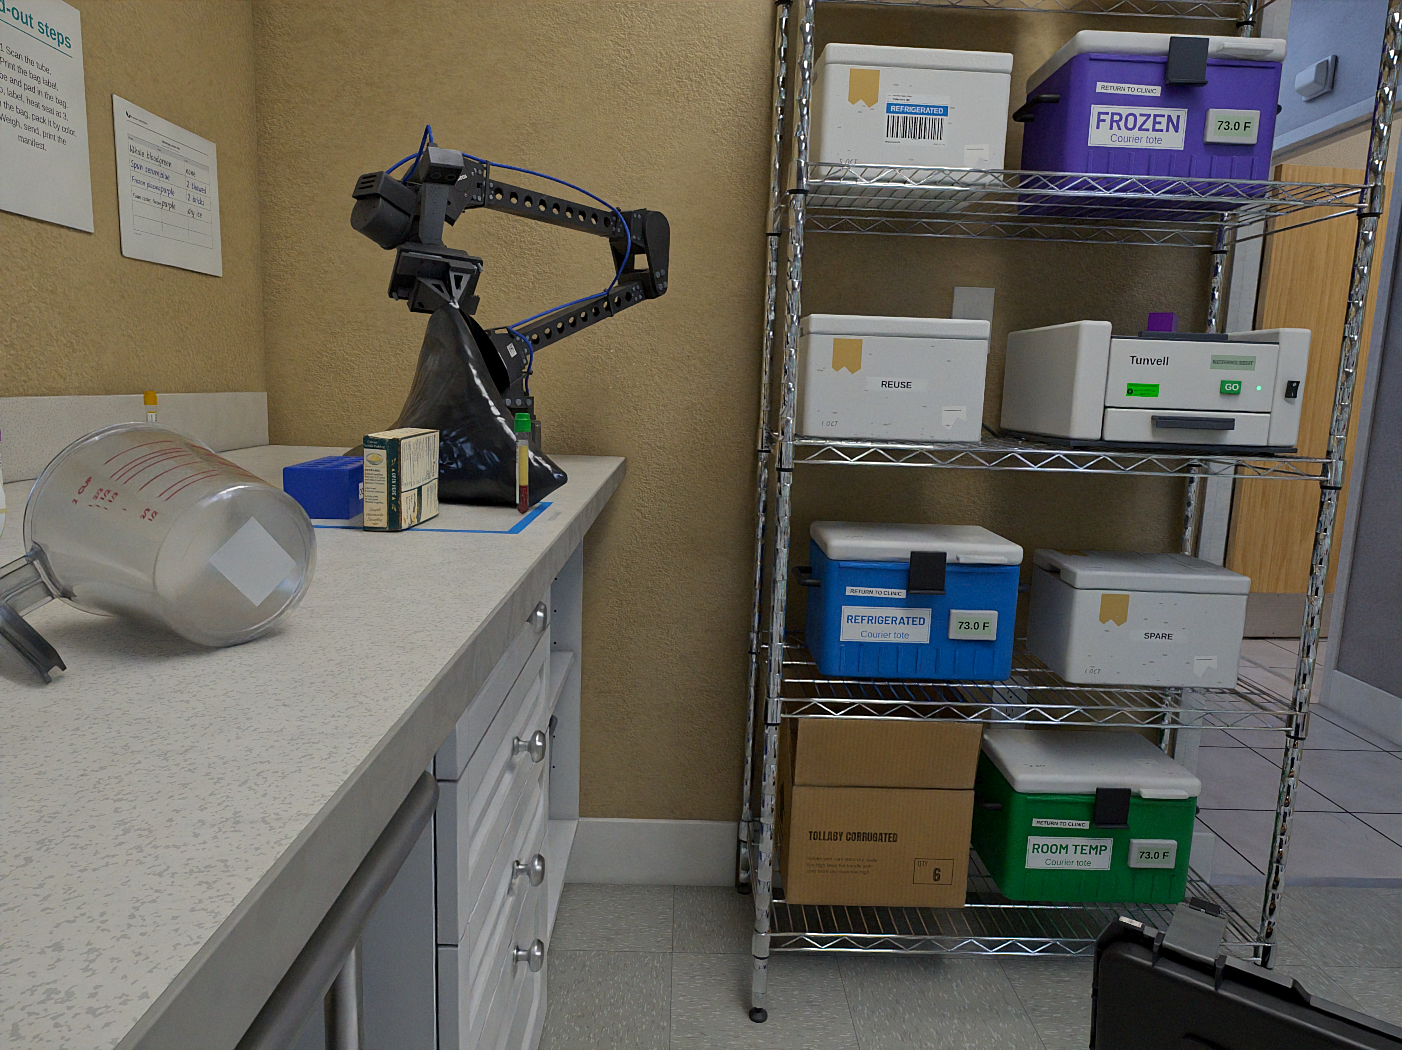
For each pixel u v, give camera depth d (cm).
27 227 112.0
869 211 173.6
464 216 172.5
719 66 169.1
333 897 30.8
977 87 140.3
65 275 119.1
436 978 76.2
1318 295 387.9
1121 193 142.5
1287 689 339.3
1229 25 169.5
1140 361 139.8
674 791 190.9
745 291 175.5
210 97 153.1
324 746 35.4
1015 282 176.0
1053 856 160.3
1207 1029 96.4
